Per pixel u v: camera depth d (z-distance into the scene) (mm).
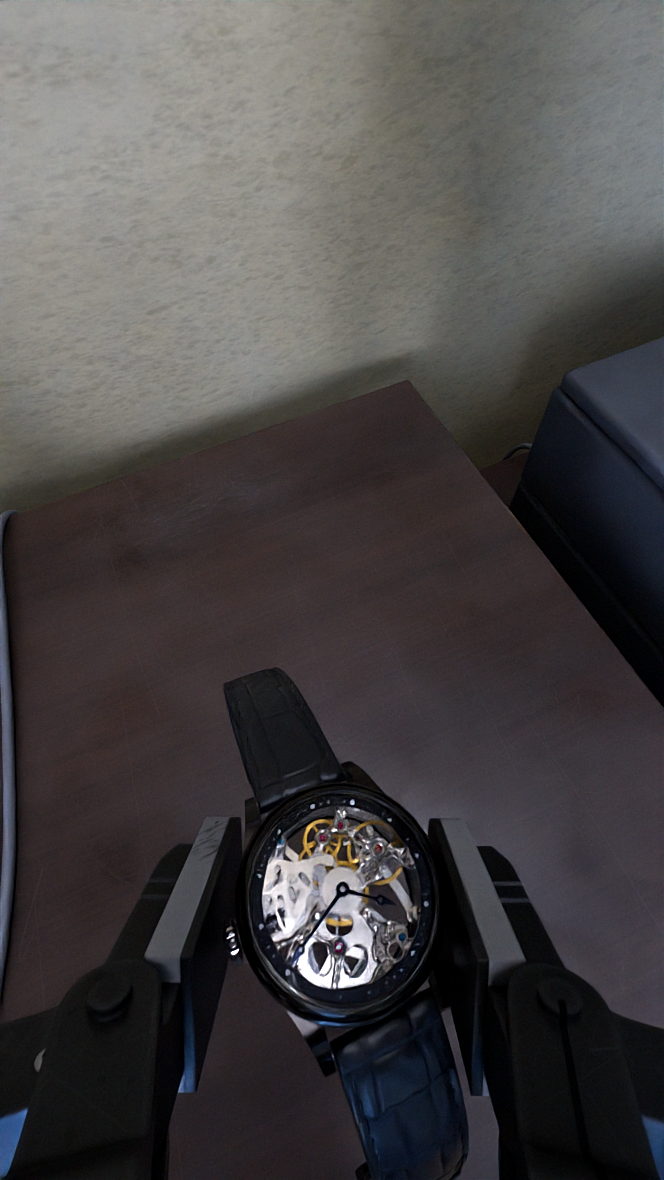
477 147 293
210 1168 170
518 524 289
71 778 234
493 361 436
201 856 92
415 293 354
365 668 252
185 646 264
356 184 284
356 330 359
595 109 303
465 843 96
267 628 266
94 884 213
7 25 193
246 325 324
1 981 196
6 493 352
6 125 213
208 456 329
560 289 402
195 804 226
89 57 207
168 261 278
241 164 256
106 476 374
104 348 301
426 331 383
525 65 270
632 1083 58
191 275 288
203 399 354
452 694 243
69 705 252
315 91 244
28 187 231
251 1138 173
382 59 245
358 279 329
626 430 280
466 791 222
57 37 200
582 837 211
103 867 216
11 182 228
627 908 198
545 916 198
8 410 308
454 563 279
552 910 199
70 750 241
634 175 348
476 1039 72
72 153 228
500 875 93
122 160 237
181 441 375
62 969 199
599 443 300
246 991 192
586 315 436
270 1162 169
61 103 214
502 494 463
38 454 338
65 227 248
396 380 410
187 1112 177
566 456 331
